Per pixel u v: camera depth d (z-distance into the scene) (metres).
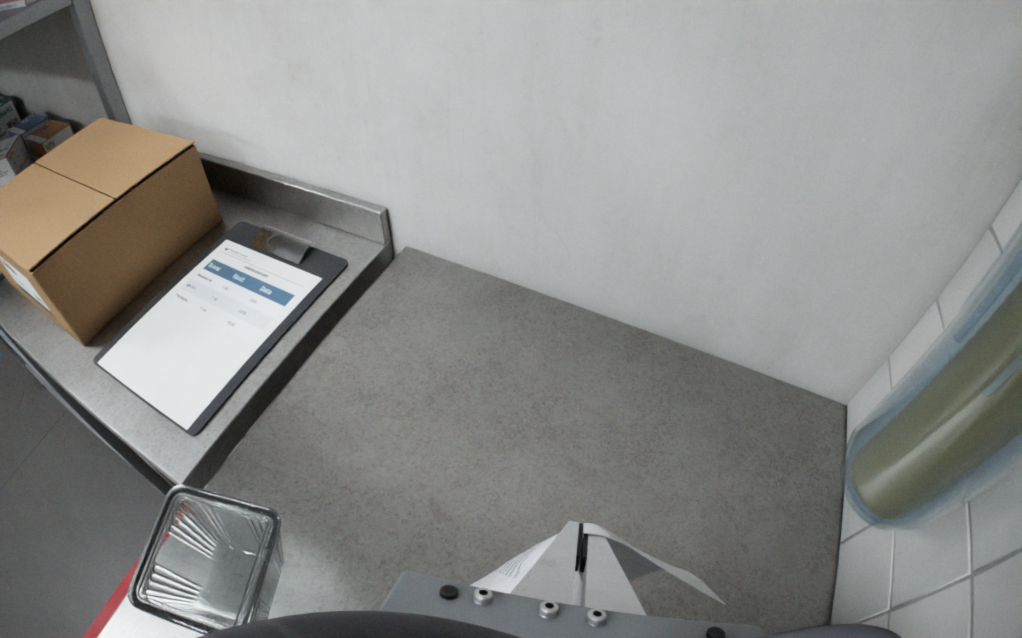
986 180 0.345
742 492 0.514
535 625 0.140
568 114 0.501
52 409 1.463
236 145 0.753
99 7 0.650
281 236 0.726
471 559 0.461
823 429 0.567
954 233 0.391
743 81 0.403
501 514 0.493
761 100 0.407
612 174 0.528
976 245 0.386
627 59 0.435
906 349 0.478
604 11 0.412
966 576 0.262
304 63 0.586
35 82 0.911
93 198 0.569
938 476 0.243
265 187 0.770
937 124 0.341
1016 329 0.183
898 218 0.413
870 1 0.307
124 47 0.697
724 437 0.559
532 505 0.501
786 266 0.508
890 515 0.283
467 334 0.642
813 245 0.477
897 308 0.474
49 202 0.565
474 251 0.697
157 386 0.556
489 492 0.508
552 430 0.559
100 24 0.679
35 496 1.246
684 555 0.468
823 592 0.437
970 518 0.285
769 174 0.450
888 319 0.488
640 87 0.449
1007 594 0.214
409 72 0.539
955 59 0.300
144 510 1.285
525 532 0.481
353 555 0.455
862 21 0.321
